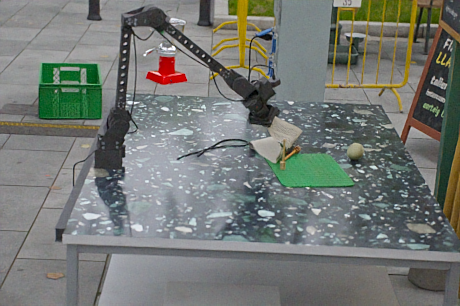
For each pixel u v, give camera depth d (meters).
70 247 2.789
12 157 5.547
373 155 3.602
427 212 3.070
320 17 5.720
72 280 2.821
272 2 10.386
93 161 3.384
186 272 3.678
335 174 3.362
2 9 9.927
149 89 7.163
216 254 2.795
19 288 3.989
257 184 3.238
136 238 2.770
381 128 3.949
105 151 3.295
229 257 2.798
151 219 2.901
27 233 4.529
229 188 3.188
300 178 3.305
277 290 3.259
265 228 2.876
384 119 4.080
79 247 2.789
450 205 3.888
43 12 9.896
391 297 3.566
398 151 3.664
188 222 2.892
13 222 4.644
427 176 5.579
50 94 6.259
